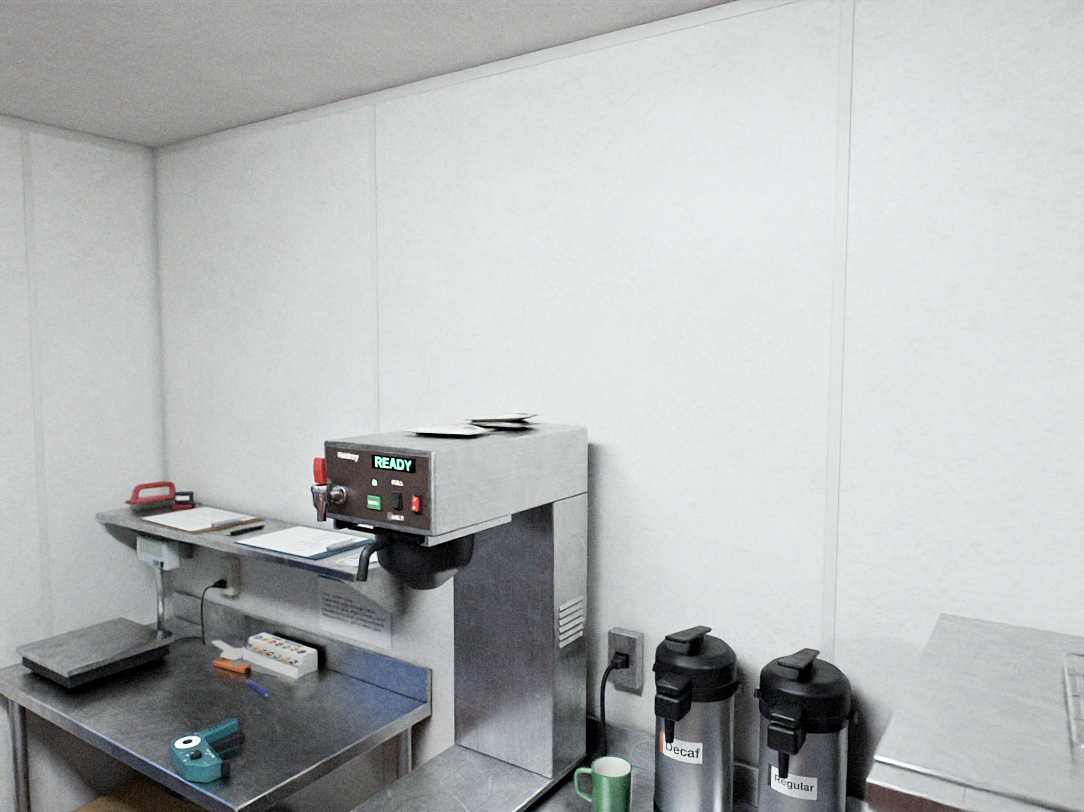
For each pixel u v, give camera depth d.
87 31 1.680
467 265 1.936
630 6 1.551
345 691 2.144
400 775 2.067
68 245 2.454
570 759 1.679
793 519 1.523
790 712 1.305
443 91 1.945
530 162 1.814
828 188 1.449
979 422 1.335
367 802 1.539
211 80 1.988
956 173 1.331
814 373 1.484
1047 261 1.267
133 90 2.067
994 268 1.309
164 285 2.681
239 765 1.762
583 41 1.715
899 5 1.364
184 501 2.549
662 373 1.660
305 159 2.243
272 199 2.335
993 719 0.900
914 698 0.954
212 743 1.799
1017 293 1.293
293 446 2.351
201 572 2.662
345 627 2.265
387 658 2.150
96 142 2.508
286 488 2.381
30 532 2.399
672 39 1.602
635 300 1.685
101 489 2.572
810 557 1.509
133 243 2.624
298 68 1.901
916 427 1.391
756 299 1.537
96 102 2.169
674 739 1.473
